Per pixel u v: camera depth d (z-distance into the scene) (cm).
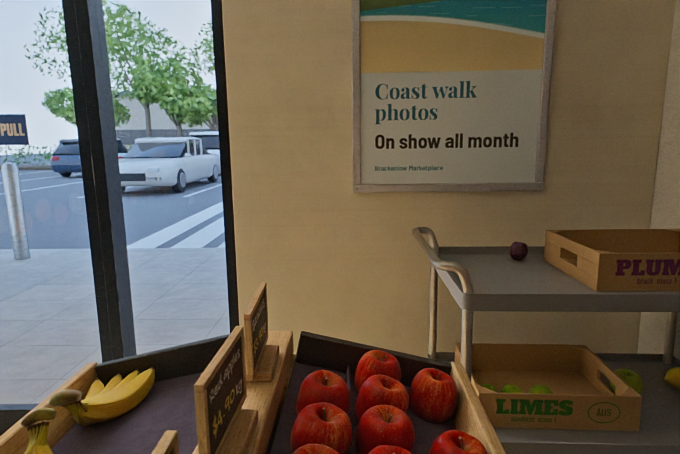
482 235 162.3
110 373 82.4
